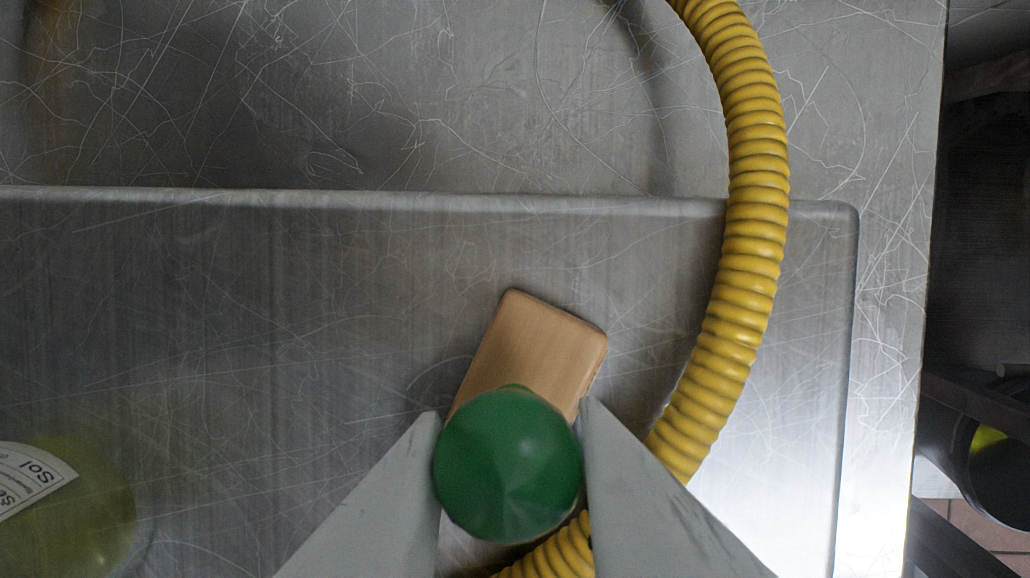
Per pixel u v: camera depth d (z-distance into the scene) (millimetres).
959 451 846
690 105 282
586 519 200
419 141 288
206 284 215
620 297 210
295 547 222
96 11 288
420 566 138
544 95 284
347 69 286
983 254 980
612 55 281
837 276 207
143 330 217
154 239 214
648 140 284
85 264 216
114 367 219
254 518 222
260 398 218
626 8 279
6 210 215
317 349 216
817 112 280
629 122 284
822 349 209
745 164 195
